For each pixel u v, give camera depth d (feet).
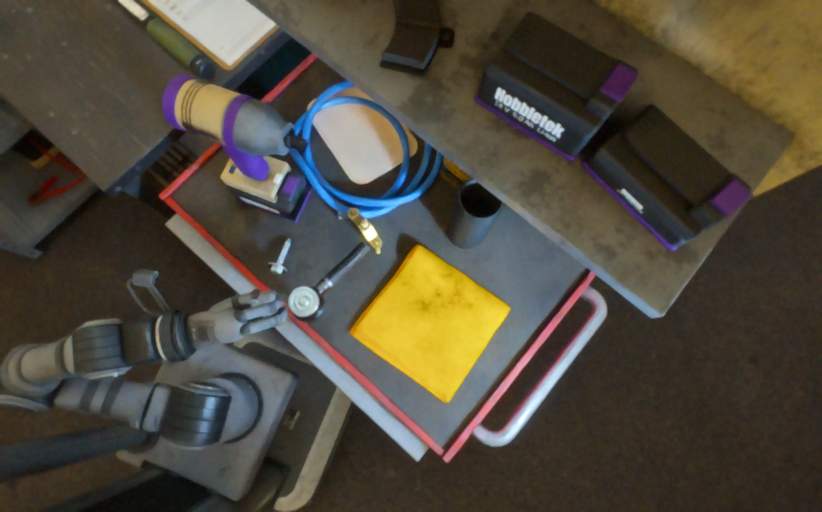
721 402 5.021
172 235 5.514
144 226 5.543
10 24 2.676
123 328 1.750
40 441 2.188
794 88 1.301
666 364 5.123
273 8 1.516
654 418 4.981
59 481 4.837
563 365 2.440
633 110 1.418
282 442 4.169
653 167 1.210
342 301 2.360
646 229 1.321
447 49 1.474
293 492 4.067
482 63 1.461
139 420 2.436
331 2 1.521
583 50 1.213
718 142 1.390
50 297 5.329
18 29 2.667
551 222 1.327
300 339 2.369
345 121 2.613
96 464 4.878
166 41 2.512
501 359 2.285
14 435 4.952
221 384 2.869
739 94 1.426
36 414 5.006
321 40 1.484
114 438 2.681
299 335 2.374
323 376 4.313
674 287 1.279
